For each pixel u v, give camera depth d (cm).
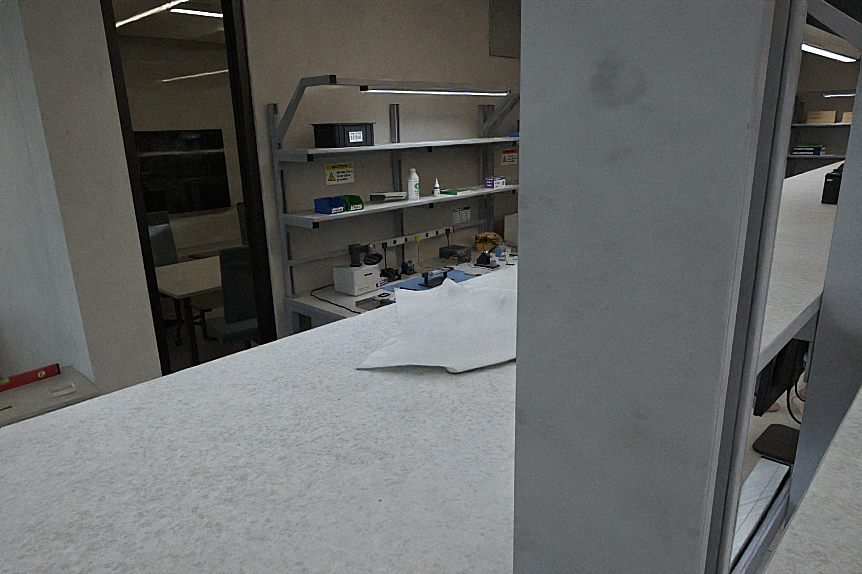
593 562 20.6
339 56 332.6
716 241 15.4
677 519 18.0
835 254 62.5
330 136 306.6
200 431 38.8
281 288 331.1
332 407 41.6
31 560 27.4
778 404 206.3
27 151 260.2
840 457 33.8
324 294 334.9
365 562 26.7
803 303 61.4
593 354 18.8
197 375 47.6
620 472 19.0
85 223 253.0
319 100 328.0
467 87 346.5
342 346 53.0
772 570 25.6
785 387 176.2
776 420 198.1
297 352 51.9
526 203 19.3
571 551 21.2
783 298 63.3
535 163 18.7
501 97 444.5
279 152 305.4
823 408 66.5
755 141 14.8
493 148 438.5
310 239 339.7
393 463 34.5
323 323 320.8
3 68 257.8
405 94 373.7
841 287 62.8
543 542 22.1
